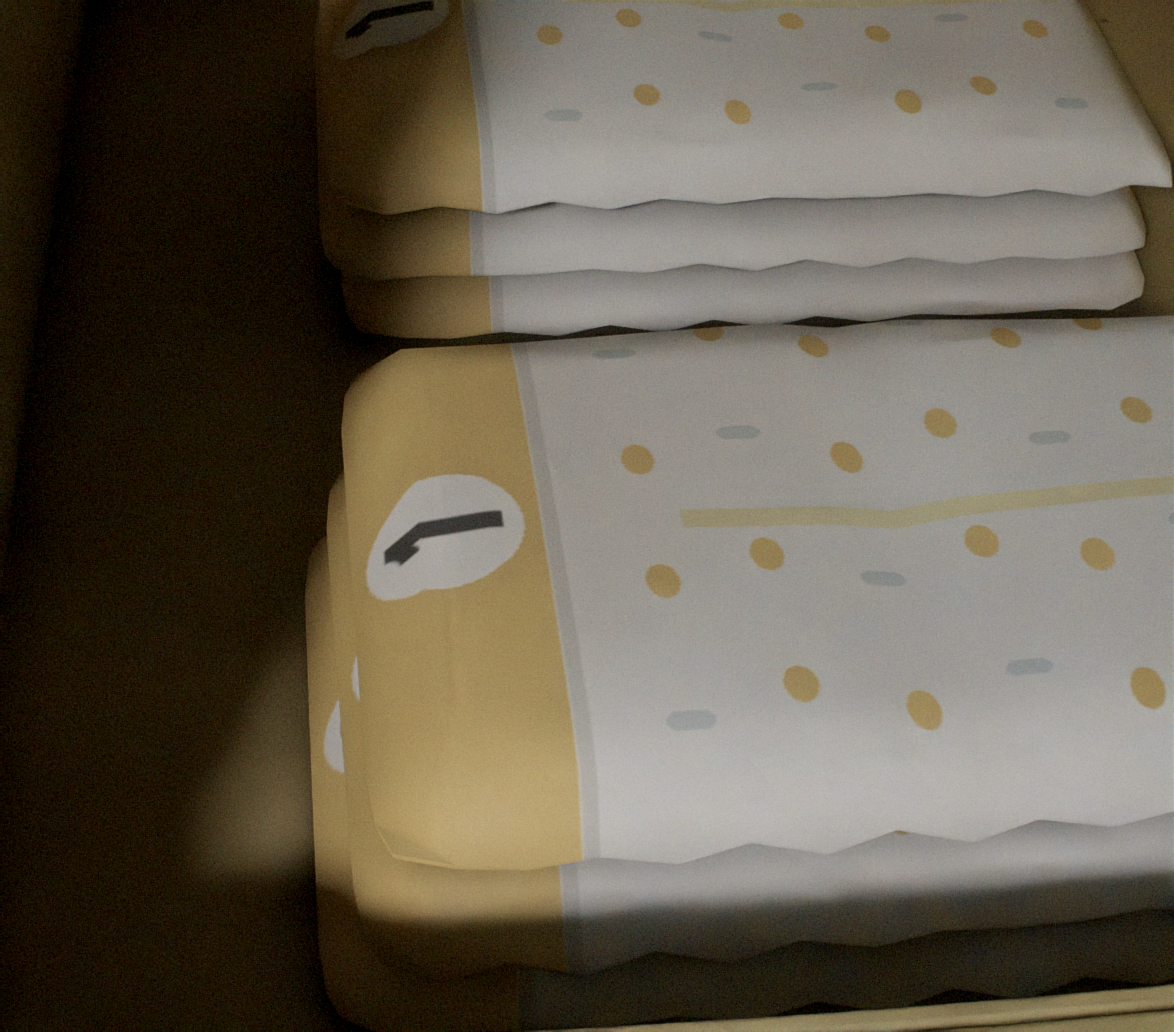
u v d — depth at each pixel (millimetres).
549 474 334
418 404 348
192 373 423
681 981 314
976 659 311
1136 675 308
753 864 304
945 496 335
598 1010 312
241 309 437
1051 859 308
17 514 393
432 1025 310
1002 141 412
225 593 380
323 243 419
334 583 353
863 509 334
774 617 315
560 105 410
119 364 424
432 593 316
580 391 349
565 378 352
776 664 308
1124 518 330
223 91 496
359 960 313
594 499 330
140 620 375
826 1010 321
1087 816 301
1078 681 307
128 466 403
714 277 431
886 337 362
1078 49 432
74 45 499
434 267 414
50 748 353
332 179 407
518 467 335
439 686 304
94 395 417
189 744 355
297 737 357
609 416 345
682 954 304
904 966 317
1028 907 308
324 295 441
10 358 398
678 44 426
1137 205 436
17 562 384
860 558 326
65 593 379
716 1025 241
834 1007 321
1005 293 436
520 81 415
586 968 300
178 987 320
